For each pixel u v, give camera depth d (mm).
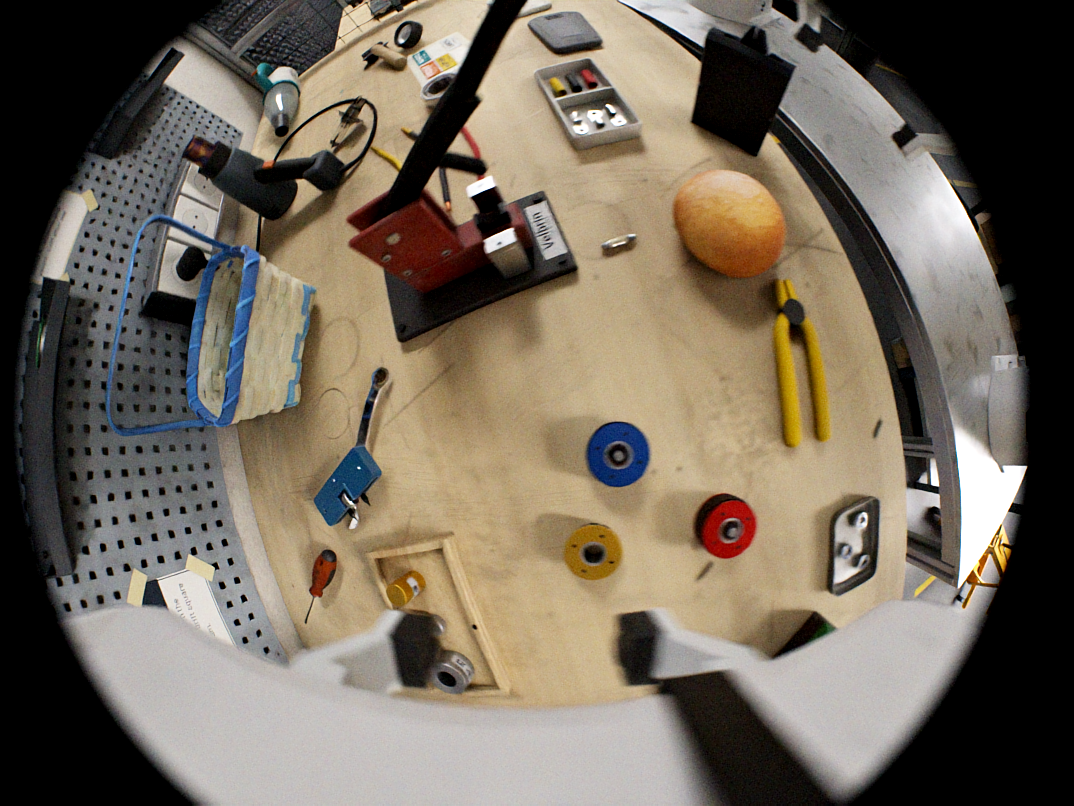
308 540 351
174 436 271
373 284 333
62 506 99
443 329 310
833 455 221
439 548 294
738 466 246
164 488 254
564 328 284
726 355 251
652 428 265
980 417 152
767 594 232
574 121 274
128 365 213
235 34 258
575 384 281
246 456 386
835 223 903
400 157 335
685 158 257
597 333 277
